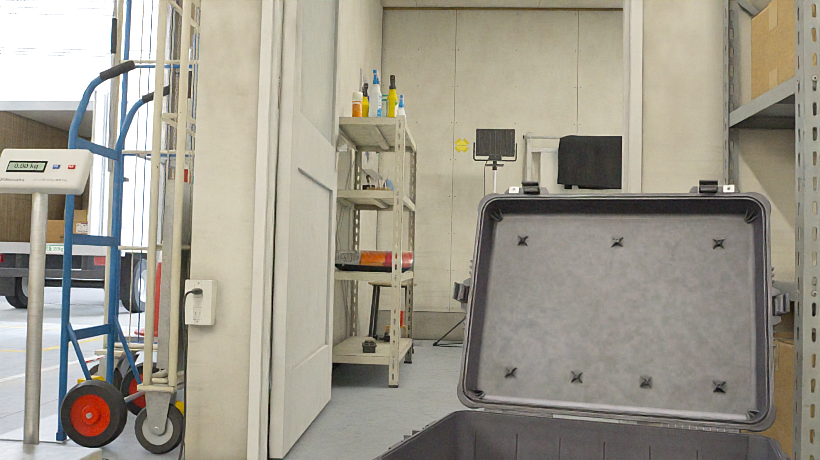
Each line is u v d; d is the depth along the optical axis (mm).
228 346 2127
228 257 2137
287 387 2242
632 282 1619
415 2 5752
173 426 2213
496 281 1715
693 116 2055
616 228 1673
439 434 1429
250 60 2155
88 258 7186
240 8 2163
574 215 1712
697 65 2060
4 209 7576
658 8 2074
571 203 1683
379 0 5651
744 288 1543
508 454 1512
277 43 2160
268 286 2133
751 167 2038
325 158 2868
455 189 5781
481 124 5786
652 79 2068
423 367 4241
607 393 1552
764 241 1513
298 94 2304
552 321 1642
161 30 2243
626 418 1470
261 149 2128
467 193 5773
